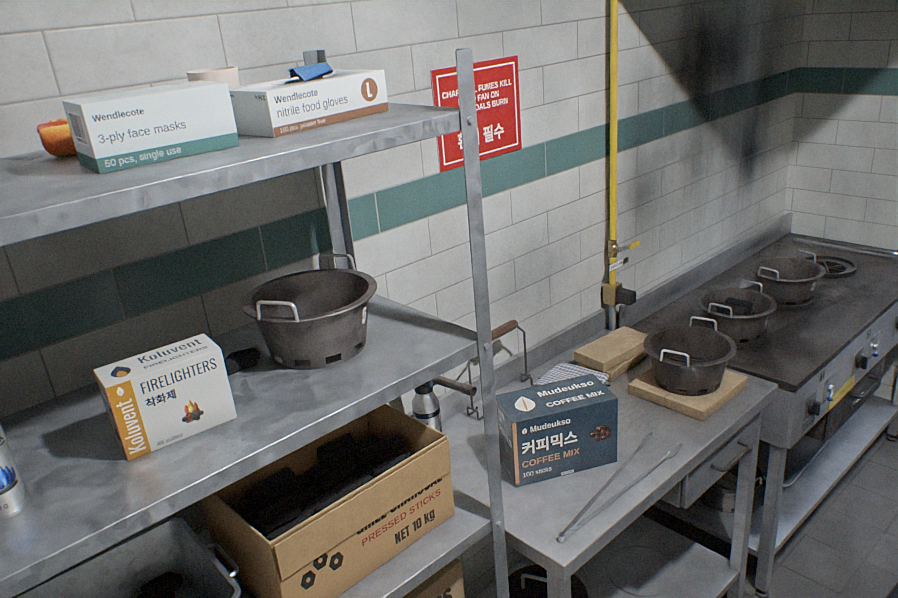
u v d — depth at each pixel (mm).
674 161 2516
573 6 1978
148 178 871
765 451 2834
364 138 1037
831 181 3047
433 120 1115
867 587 2413
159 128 953
